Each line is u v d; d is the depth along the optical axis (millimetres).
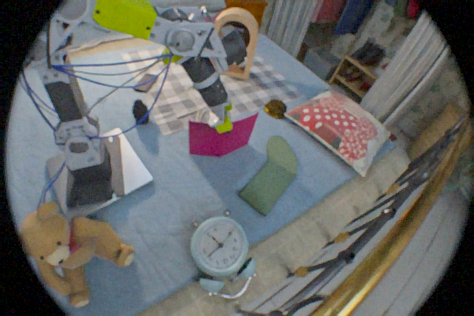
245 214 496
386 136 742
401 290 1006
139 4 249
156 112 642
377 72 1809
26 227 215
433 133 1482
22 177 424
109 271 366
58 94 272
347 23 1752
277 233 490
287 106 795
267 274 433
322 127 654
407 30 1632
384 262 176
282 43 2186
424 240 1232
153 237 424
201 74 365
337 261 279
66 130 319
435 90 1623
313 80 956
